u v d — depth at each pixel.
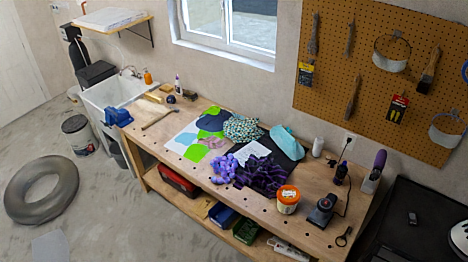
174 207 2.363
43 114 3.626
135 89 2.486
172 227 2.200
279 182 1.411
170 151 1.644
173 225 2.216
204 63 1.900
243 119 1.829
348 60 1.201
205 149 1.649
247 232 1.887
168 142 1.709
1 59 3.082
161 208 2.355
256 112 1.833
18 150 2.996
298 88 1.479
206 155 1.609
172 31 1.955
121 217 2.272
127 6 2.122
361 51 1.135
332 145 1.561
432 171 1.198
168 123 1.864
